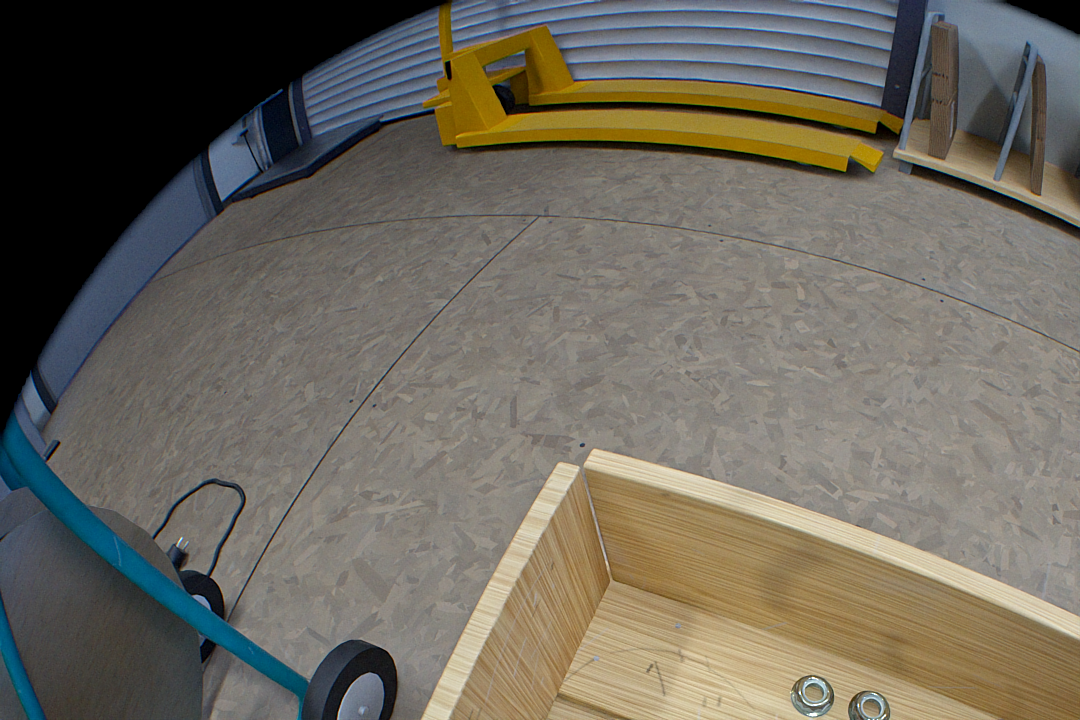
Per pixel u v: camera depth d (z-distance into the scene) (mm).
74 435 969
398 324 972
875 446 896
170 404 951
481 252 1035
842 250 1042
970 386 943
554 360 933
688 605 662
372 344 958
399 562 829
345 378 934
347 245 1083
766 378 927
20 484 276
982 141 1192
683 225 1055
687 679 641
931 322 986
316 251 1089
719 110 1286
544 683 586
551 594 526
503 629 462
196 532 848
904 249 1056
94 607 338
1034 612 457
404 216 1108
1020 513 876
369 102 1244
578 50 1122
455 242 1052
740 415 904
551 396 911
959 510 871
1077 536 870
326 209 1172
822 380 930
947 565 464
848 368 940
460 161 1201
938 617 510
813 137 1090
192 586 700
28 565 236
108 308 1063
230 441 903
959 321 993
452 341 952
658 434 891
